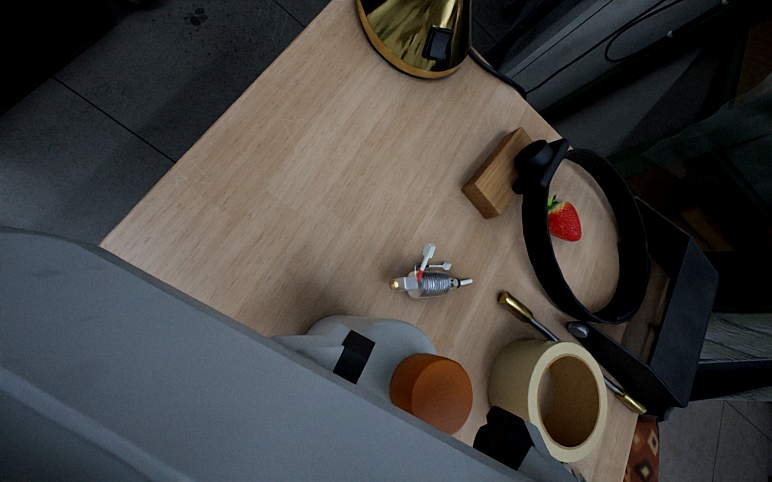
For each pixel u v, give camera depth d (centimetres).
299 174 29.0
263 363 6.8
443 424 14.3
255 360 6.8
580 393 33.7
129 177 89.7
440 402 14.4
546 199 33.0
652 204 90.2
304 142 29.6
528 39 136.5
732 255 51.5
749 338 50.5
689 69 89.8
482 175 34.1
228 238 26.1
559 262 39.5
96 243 84.8
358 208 30.7
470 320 33.5
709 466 165.2
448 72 35.7
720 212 84.1
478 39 148.1
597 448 37.4
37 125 83.8
